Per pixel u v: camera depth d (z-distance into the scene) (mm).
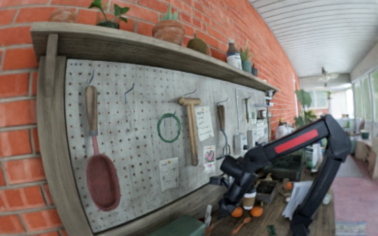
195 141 534
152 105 457
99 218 316
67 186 263
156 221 431
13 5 127
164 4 534
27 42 207
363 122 2612
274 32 2133
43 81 231
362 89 2832
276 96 1751
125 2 413
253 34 1321
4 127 180
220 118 677
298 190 397
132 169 402
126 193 382
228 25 927
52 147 248
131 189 394
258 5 1470
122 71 387
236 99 833
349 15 995
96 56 319
